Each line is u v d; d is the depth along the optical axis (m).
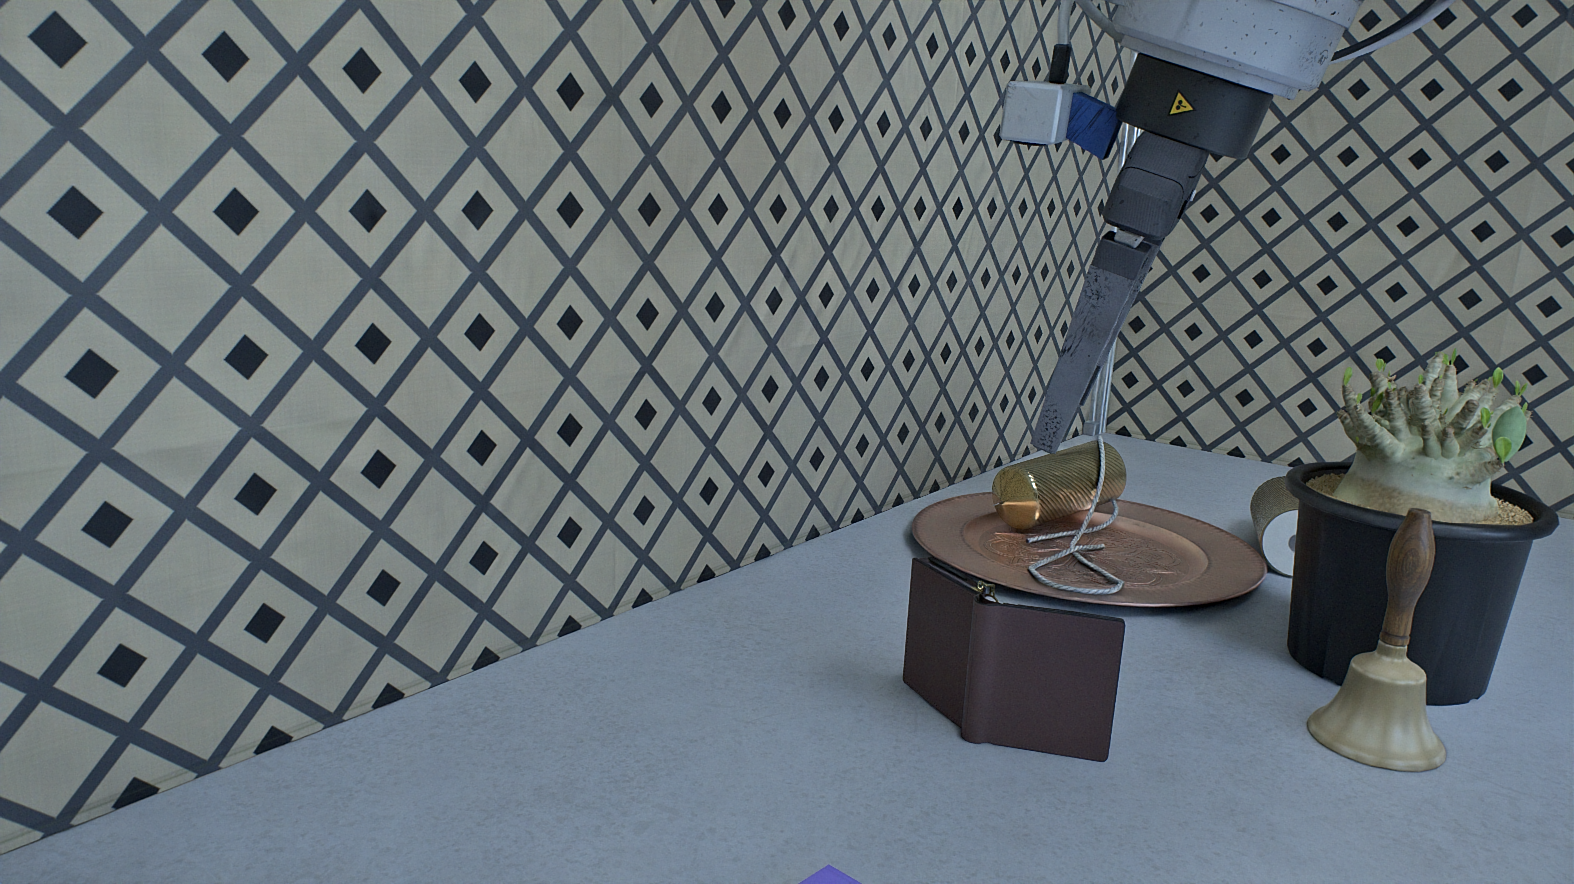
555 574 0.830
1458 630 0.782
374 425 0.686
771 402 1.001
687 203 0.868
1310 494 0.816
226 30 0.575
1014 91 0.499
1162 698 0.793
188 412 0.595
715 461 0.954
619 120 0.797
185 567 0.610
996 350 1.334
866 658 0.835
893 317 1.137
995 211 1.268
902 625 0.898
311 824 0.599
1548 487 1.297
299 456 0.651
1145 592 0.969
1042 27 1.276
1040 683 0.700
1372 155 1.351
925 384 1.214
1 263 0.515
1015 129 0.504
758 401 0.986
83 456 0.558
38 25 0.509
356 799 0.624
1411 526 0.707
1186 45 0.467
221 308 0.599
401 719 0.713
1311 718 0.760
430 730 0.702
